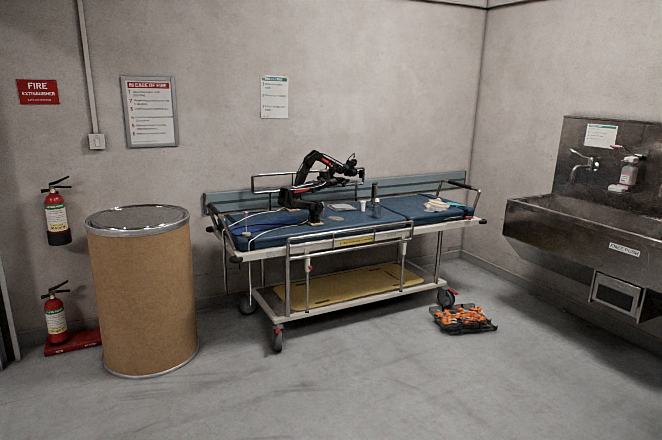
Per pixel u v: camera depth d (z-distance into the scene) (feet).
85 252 9.610
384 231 10.152
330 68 11.065
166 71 9.415
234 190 10.757
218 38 9.712
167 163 9.901
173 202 10.178
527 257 11.026
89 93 8.841
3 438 7.067
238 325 10.525
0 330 8.742
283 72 10.555
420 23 11.892
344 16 10.882
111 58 8.905
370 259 13.182
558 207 11.063
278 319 9.530
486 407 7.972
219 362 9.109
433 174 13.346
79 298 9.795
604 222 10.081
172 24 9.239
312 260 12.275
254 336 10.078
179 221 8.308
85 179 9.249
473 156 13.846
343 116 11.569
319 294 10.665
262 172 10.961
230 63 9.959
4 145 8.481
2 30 8.033
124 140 9.392
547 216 9.697
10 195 8.730
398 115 12.326
